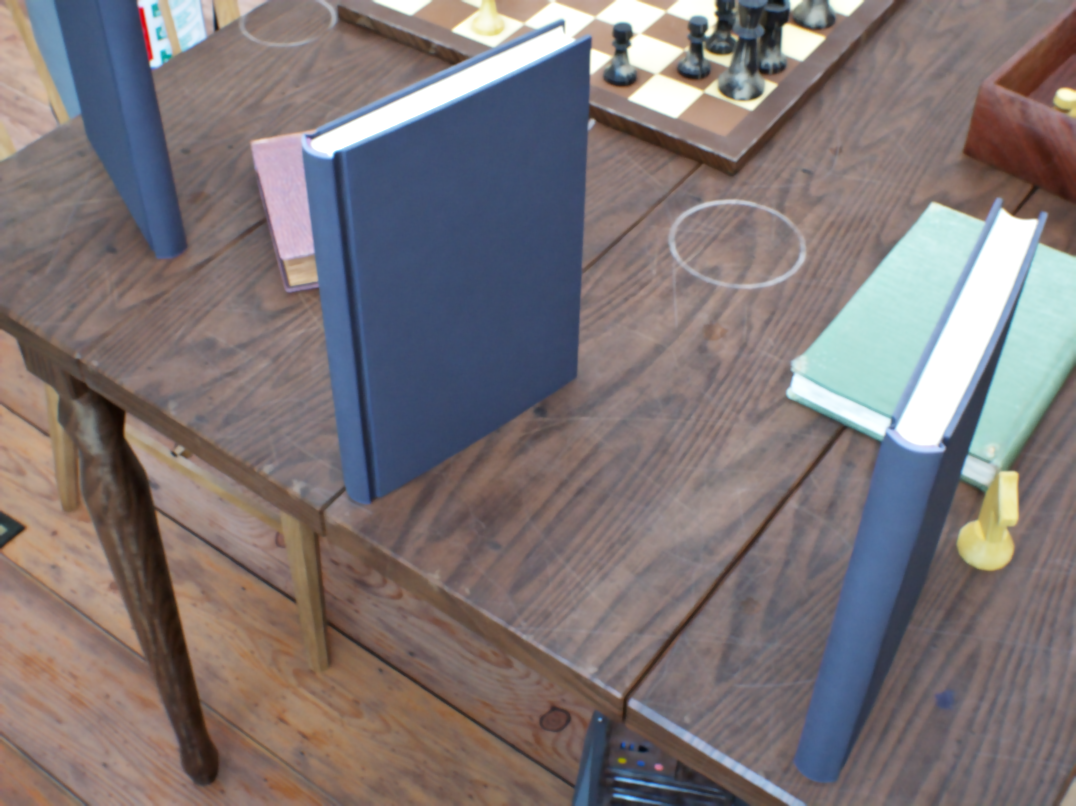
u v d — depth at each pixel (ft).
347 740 5.003
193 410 2.758
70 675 5.168
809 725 2.145
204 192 3.228
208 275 3.032
